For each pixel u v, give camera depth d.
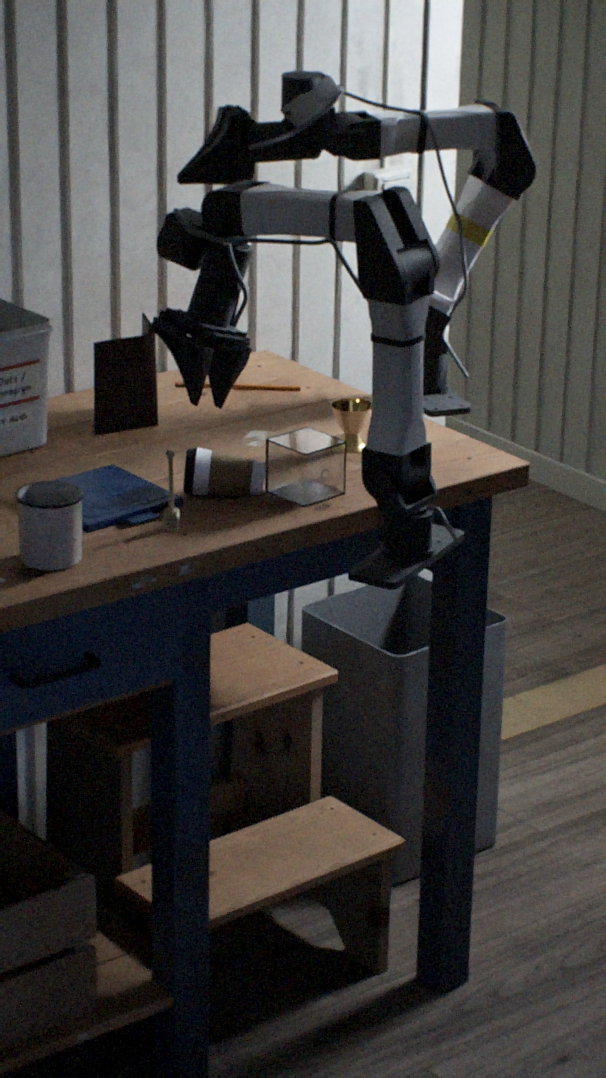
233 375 3.231
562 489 5.768
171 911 3.434
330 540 3.330
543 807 4.376
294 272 3.971
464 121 3.608
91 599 3.114
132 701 3.719
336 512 3.331
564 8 5.440
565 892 4.108
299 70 3.851
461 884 3.771
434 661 3.647
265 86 3.813
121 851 3.677
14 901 3.546
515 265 5.740
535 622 5.102
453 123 3.605
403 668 3.964
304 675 3.810
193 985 3.492
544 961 3.913
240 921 4.010
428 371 3.731
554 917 4.035
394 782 4.039
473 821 3.743
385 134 3.565
